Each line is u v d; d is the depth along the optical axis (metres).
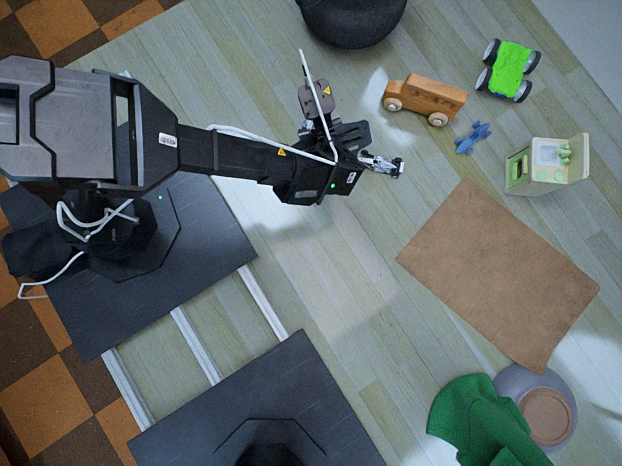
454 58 0.710
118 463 1.330
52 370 1.373
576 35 0.687
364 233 0.662
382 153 0.683
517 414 0.571
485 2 0.727
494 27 0.719
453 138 0.688
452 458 0.611
